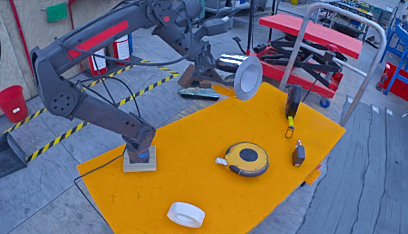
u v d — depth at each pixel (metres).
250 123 0.813
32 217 0.871
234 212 0.536
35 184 1.034
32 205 0.925
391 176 1.235
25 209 0.895
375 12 7.064
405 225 0.928
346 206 1.079
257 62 0.569
